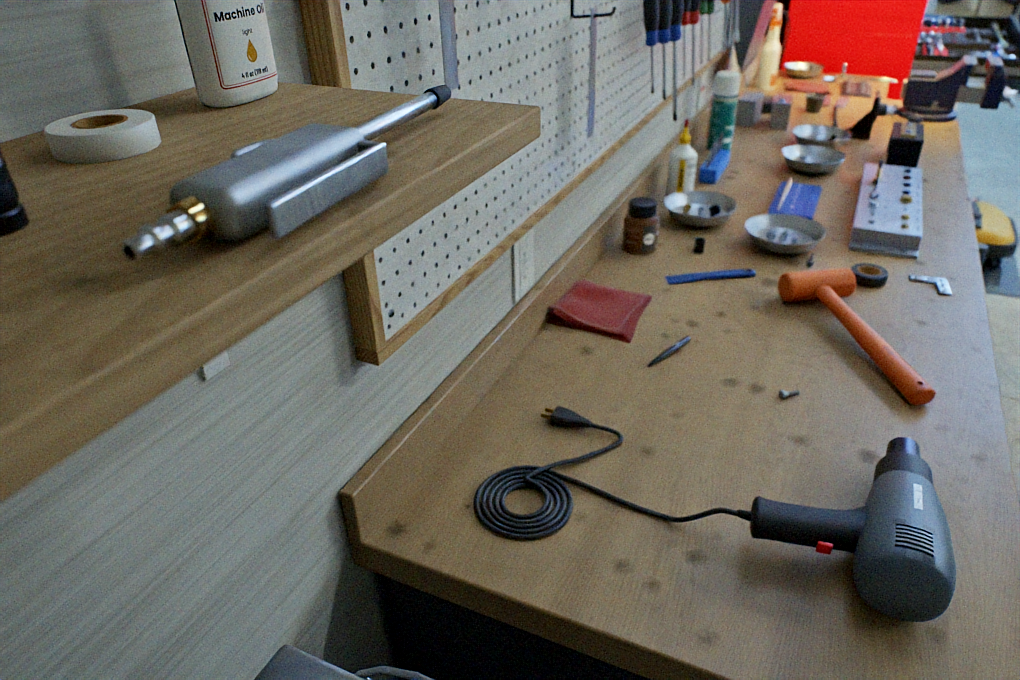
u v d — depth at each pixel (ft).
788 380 3.457
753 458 2.995
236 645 2.234
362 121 1.373
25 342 0.712
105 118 1.273
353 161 0.988
